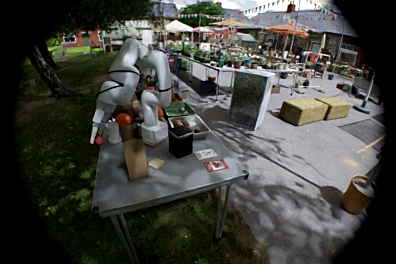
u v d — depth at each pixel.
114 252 1.020
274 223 1.272
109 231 1.145
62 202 1.302
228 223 1.268
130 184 0.686
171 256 1.036
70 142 2.076
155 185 0.690
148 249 1.064
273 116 3.157
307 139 2.463
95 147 2.021
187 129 0.847
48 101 3.350
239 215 1.334
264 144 2.284
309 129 2.766
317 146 2.302
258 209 1.388
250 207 1.404
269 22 17.906
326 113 3.093
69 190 1.422
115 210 0.587
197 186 0.697
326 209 1.375
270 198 1.492
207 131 0.997
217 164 0.819
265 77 2.166
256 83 2.270
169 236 1.157
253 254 1.062
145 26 13.712
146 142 0.942
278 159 2.005
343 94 5.395
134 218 1.259
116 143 0.936
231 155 0.895
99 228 1.154
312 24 13.096
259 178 1.713
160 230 1.191
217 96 4.046
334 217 1.296
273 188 1.599
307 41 13.347
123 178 0.712
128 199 0.620
